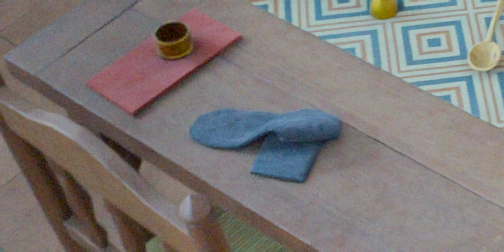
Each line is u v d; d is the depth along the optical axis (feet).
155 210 4.295
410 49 5.440
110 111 5.237
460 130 5.100
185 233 4.236
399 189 4.885
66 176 4.878
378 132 5.105
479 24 5.541
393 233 4.731
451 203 4.827
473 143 5.047
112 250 5.237
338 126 5.012
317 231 4.748
